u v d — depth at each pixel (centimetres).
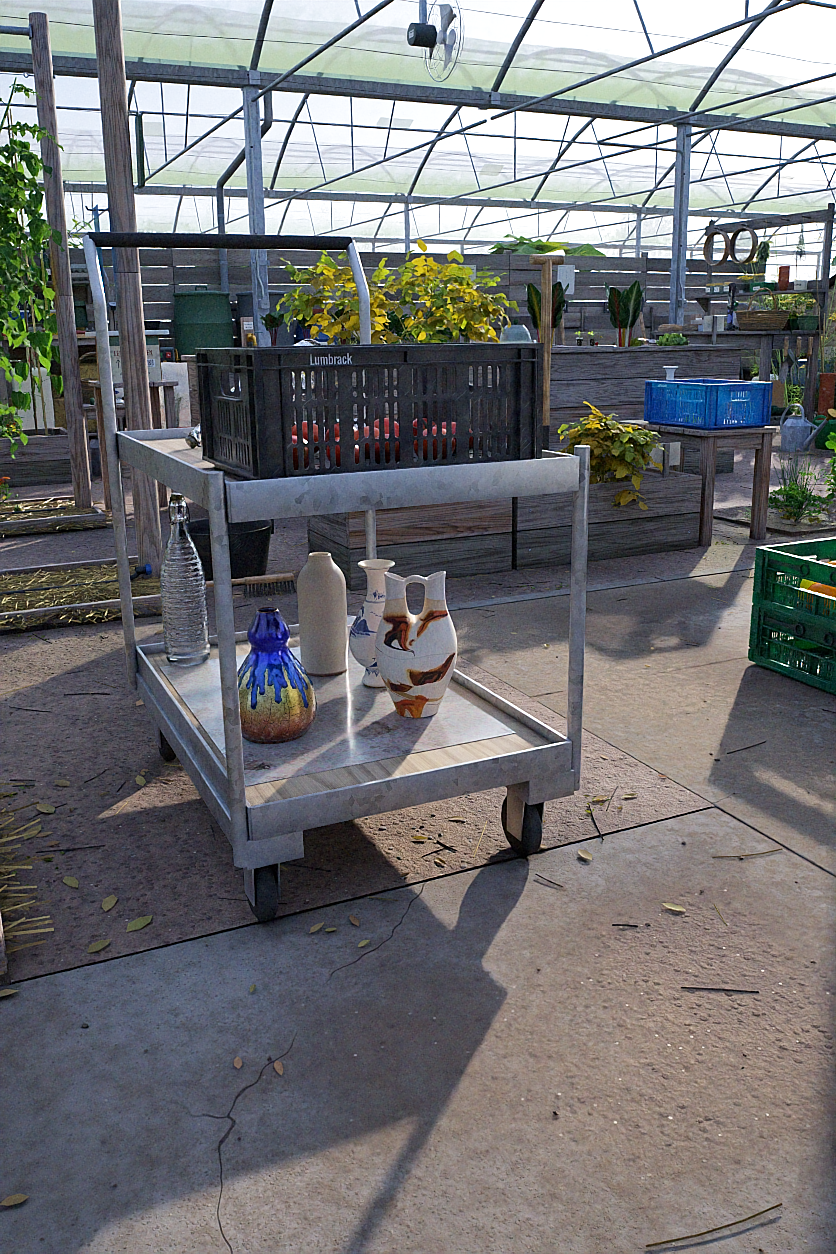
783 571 240.4
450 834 170.0
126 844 168.4
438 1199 97.8
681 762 197.1
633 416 556.3
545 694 236.4
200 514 482.1
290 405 124.9
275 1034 122.0
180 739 167.8
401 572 338.9
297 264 949.3
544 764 150.6
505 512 350.1
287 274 947.7
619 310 544.8
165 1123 108.0
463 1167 101.7
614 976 131.7
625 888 152.9
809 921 143.2
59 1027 123.5
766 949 136.6
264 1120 108.3
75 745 209.8
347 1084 113.5
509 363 136.1
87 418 595.3
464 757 151.3
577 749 152.8
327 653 186.8
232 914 147.4
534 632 284.2
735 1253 91.1
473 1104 110.2
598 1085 112.4
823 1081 112.0
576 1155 102.9
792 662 250.7
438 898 151.2
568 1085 112.5
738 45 832.2
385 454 135.1
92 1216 96.2
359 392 128.2
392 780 140.2
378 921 145.5
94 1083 114.0
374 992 129.6
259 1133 106.5
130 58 717.3
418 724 164.1
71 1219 95.9
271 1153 103.8
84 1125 107.8
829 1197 96.8
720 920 143.7
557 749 151.0
